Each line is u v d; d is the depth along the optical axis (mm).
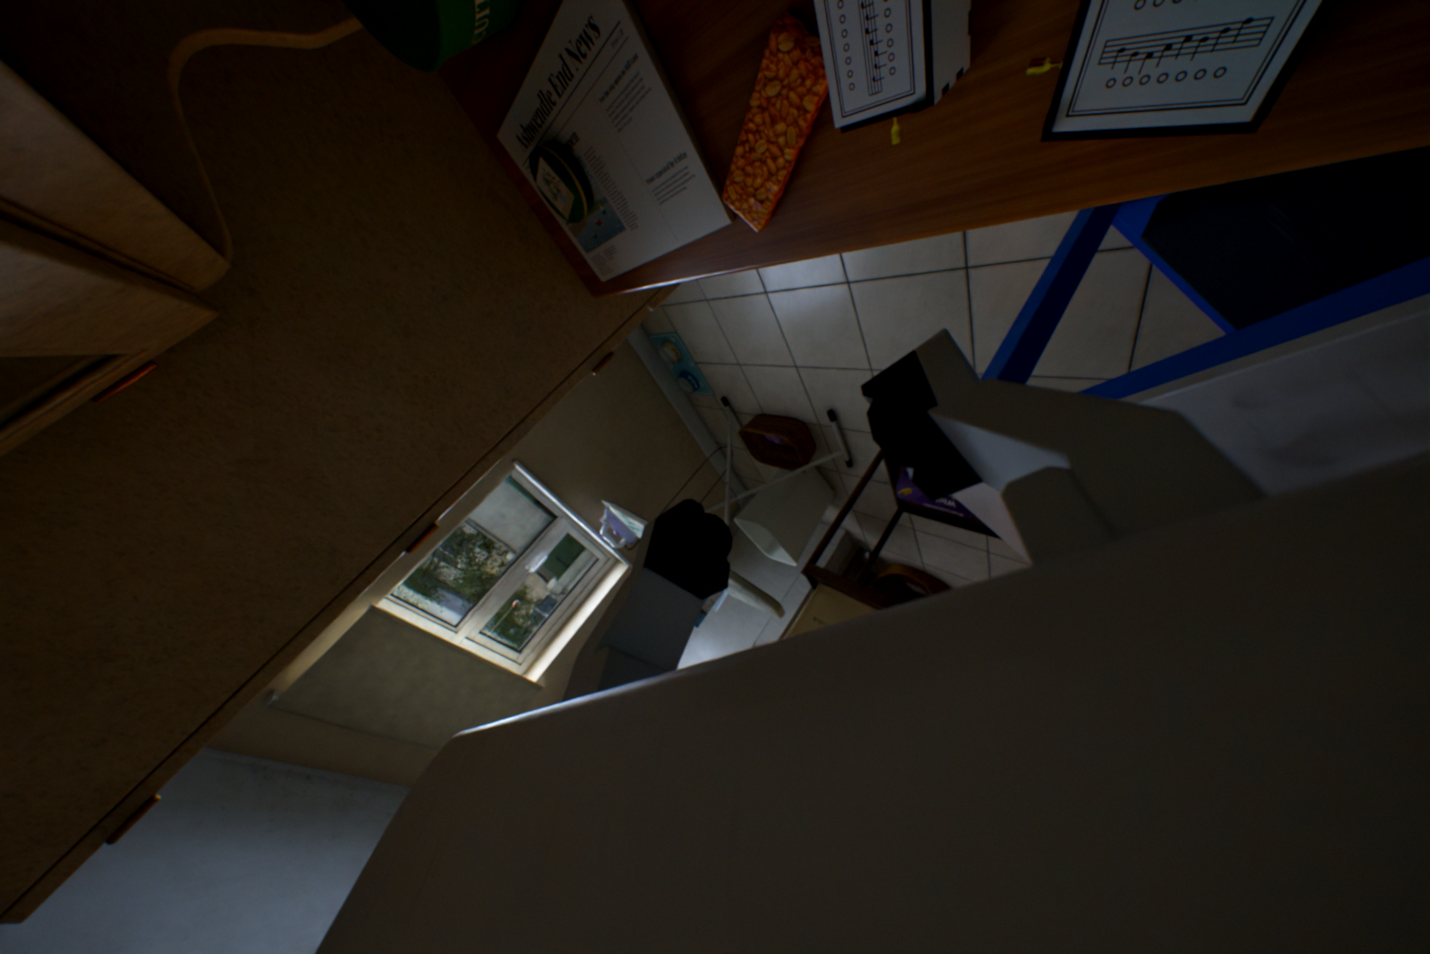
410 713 2030
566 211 463
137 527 423
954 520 1768
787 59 244
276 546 494
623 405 2474
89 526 403
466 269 555
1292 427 272
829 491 2453
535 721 72
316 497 508
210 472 447
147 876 1207
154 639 447
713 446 3011
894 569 2636
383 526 559
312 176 447
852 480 2269
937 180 256
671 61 300
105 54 313
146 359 356
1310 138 169
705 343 2146
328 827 1705
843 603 1428
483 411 607
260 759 1732
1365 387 238
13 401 306
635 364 2464
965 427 50
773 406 2199
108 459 402
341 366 496
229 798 1538
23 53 293
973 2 196
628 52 306
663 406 2664
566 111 385
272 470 477
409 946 62
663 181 378
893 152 259
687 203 381
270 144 423
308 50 426
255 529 479
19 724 403
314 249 460
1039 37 191
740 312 1805
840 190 296
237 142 410
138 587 432
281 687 1725
